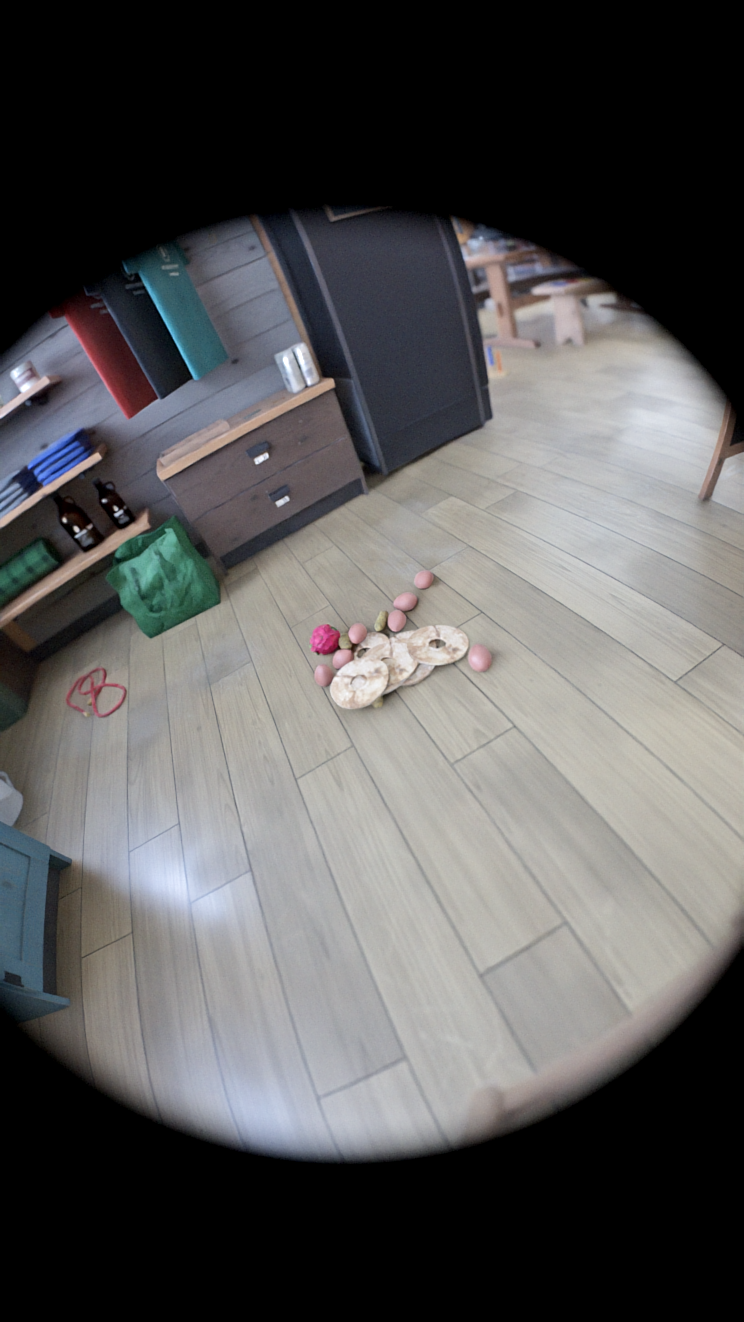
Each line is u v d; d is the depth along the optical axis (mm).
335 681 1208
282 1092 650
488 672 1097
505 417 2136
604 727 886
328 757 1105
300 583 1735
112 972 910
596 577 1173
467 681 1103
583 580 1184
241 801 1114
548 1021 598
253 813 1075
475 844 832
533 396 2216
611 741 860
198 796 1180
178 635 1826
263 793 1105
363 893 848
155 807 1211
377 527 1810
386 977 730
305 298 1669
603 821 767
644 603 1052
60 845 1250
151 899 1011
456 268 1581
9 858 965
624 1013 561
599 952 635
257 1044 720
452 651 1161
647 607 1041
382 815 946
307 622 1537
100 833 1222
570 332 2608
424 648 1192
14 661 2034
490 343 3241
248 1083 675
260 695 1366
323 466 1876
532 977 649
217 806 1132
